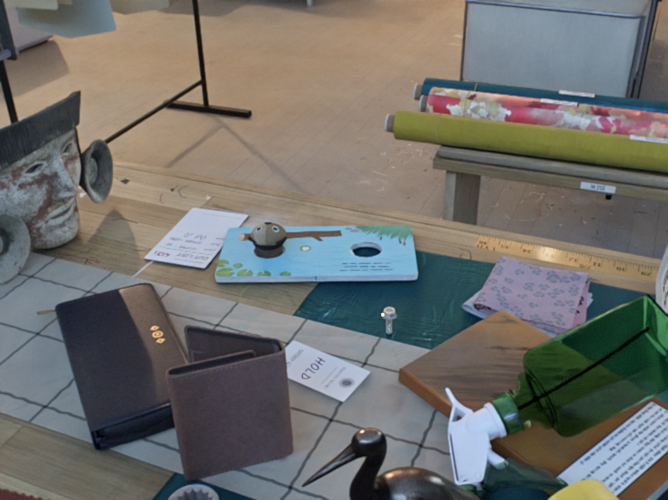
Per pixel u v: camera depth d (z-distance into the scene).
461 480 0.552
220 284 0.812
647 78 4.106
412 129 2.237
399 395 0.658
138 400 0.620
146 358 0.666
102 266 0.846
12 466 0.598
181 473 0.587
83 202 0.978
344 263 0.823
